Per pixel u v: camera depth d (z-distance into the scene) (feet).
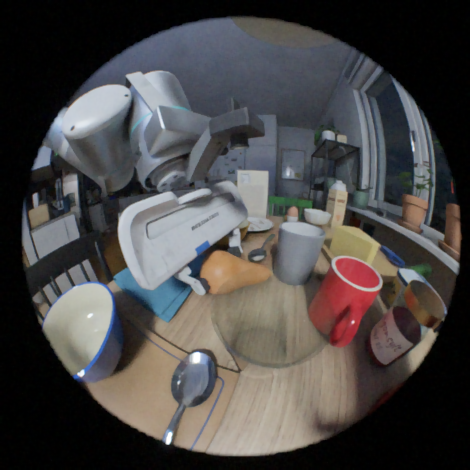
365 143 1.923
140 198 11.352
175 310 0.460
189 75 2.100
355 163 2.619
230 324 0.452
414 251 0.755
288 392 0.178
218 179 0.650
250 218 1.854
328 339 0.334
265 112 5.509
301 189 8.651
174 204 0.373
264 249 1.065
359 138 2.034
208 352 0.327
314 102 3.486
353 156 2.646
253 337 0.396
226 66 1.897
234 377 0.239
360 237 0.640
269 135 6.297
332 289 0.358
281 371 0.256
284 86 2.890
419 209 0.532
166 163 0.347
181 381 0.193
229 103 0.215
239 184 1.981
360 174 2.454
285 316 0.482
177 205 0.391
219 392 0.185
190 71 1.881
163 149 0.292
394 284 0.366
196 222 0.452
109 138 0.225
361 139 1.955
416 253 0.704
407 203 0.717
